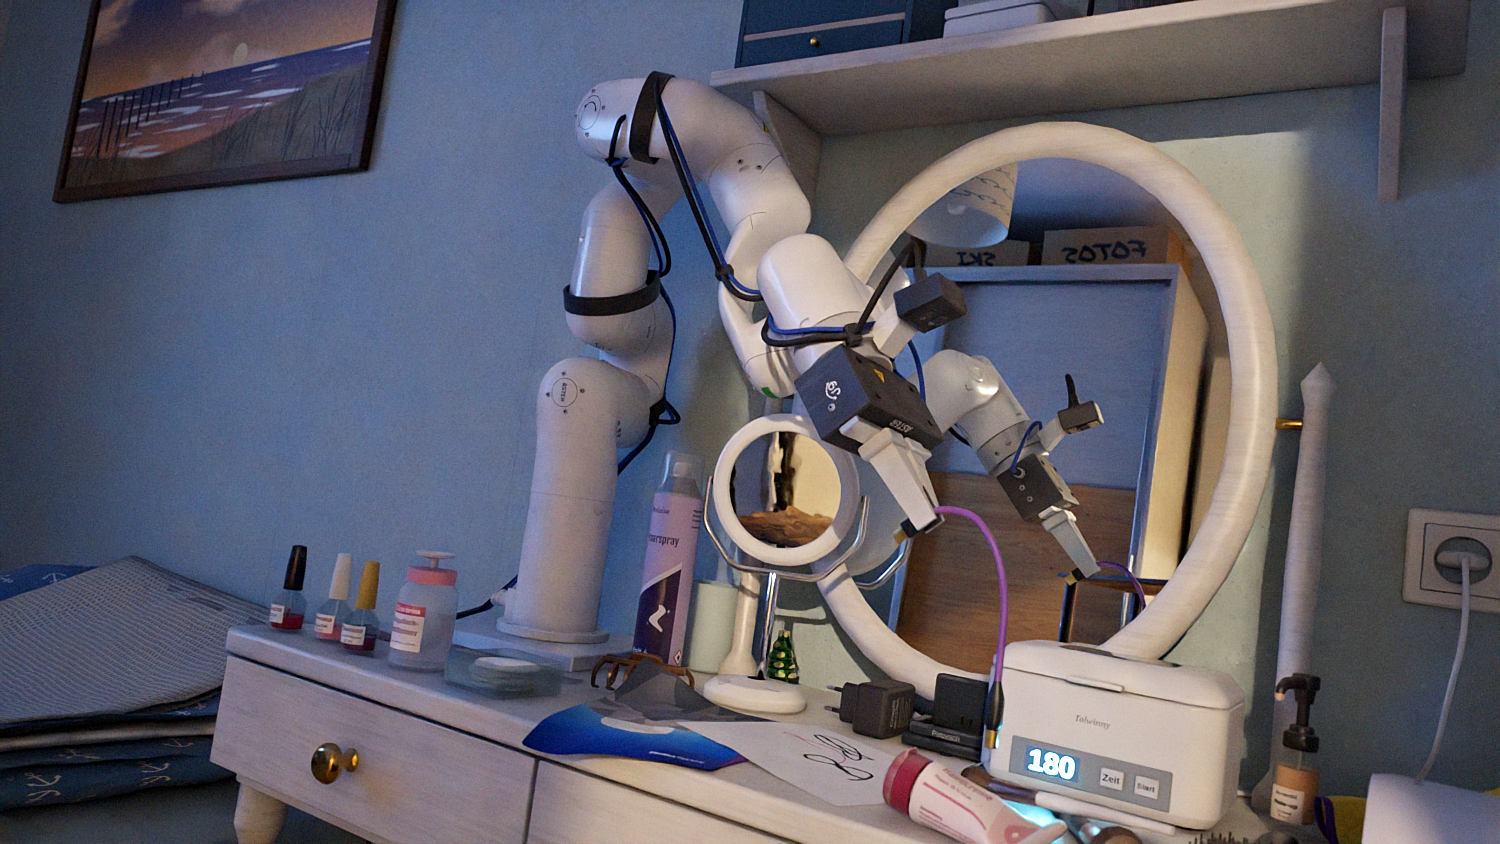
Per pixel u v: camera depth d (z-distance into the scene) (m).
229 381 1.871
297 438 1.736
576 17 1.520
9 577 1.697
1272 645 0.920
